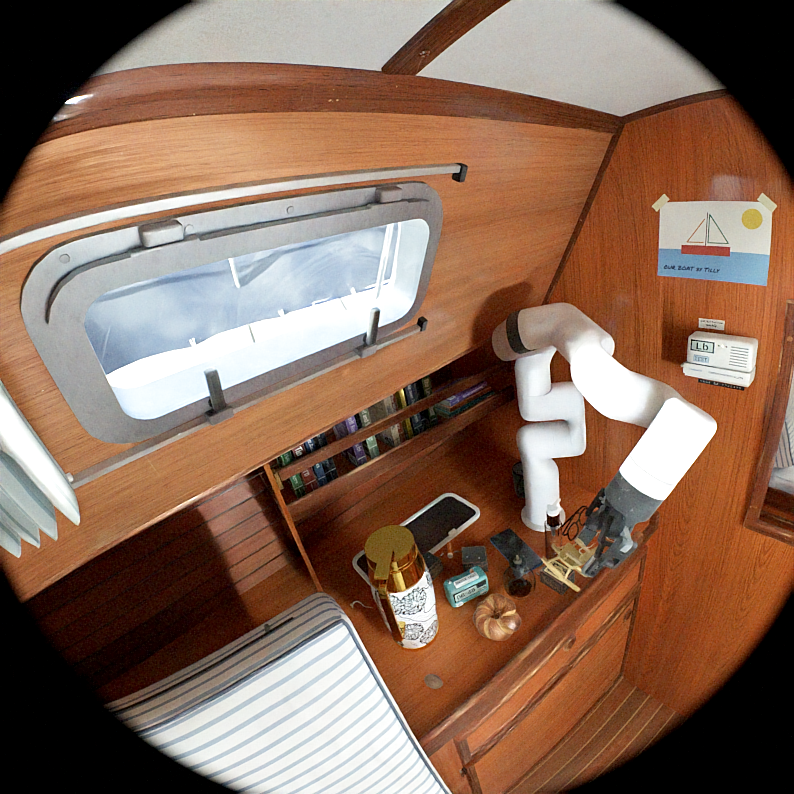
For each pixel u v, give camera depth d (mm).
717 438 778
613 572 870
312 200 365
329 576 1060
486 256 679
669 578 1006
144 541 897
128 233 269
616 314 882
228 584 1031
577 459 1153
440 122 418
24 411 290
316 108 310
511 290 848
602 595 882
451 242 580
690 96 569
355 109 335
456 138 450
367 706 454
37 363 279
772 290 597
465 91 404
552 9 261
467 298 728
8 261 221
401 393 1067
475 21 260
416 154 426
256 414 516
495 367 1210
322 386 581
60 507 284
